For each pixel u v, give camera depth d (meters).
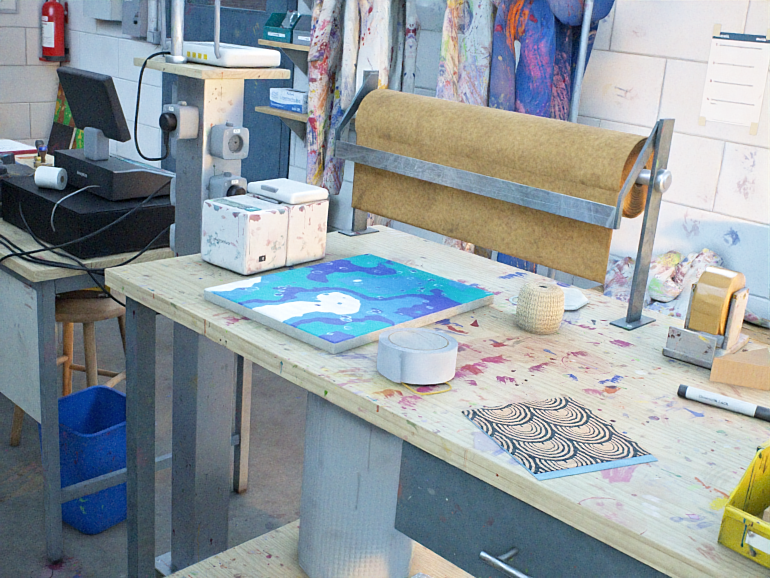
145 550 1.791
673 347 1.421
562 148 1.552
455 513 1.124
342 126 1.886
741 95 3.061
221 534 2.227
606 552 0.974
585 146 1.527
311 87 3.843
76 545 2.309
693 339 1.398
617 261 3.400
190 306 1.473
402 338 1.316
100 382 3.250
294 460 2.829
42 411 2.107
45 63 6.245
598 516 0.962
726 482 1.050
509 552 1.051
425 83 4.032
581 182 1.533
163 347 3.609
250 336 1.369
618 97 3.386
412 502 1.175
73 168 2.252
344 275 1.639
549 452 1.082
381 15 3.584
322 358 1.310
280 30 4.286
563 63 3.220
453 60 3.317
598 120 3.462
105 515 2.366
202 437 2.099
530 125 1.615
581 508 0.976
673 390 1.302
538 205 1.559
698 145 3.198
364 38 3.655
